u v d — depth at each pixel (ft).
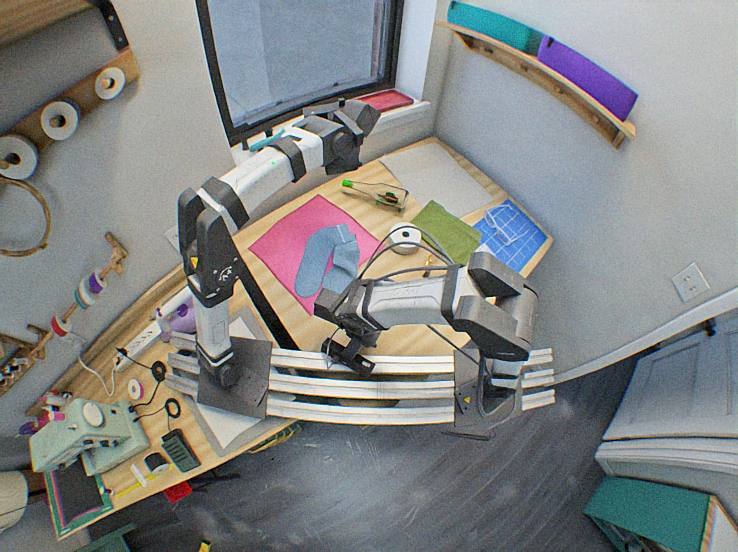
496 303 1.065
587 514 2.462
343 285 2.491
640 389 3.464
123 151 1.222
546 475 3.425
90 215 1.266
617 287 2.280
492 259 0.984
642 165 1.331
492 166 3.259
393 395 1.949
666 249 1.399
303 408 1.871
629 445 2.544
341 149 1.323
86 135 0.849
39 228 0.838
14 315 0.826
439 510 3.321
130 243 1.822
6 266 0.665
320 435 4.062
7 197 0.524
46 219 0.808
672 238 1.283
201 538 2.466
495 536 2.805
